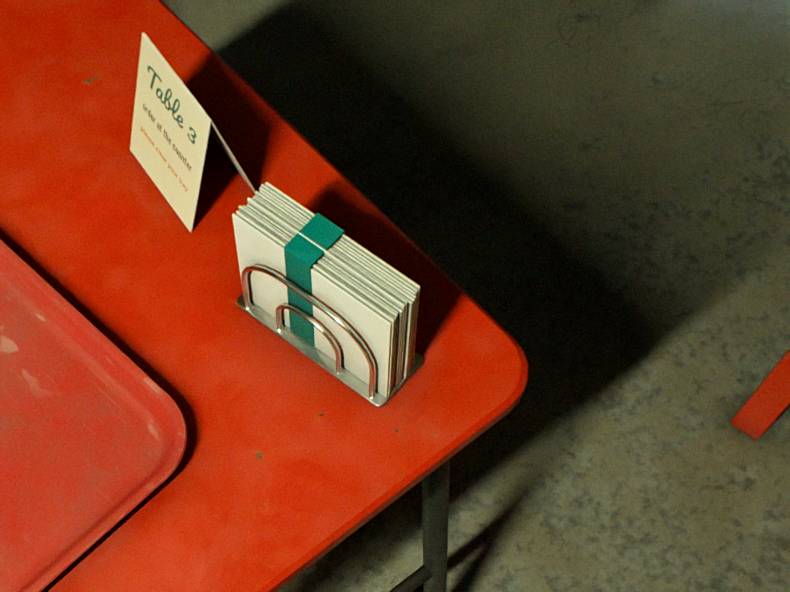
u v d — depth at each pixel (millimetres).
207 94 1255
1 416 1171
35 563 1123
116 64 1278
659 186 1970
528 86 2052
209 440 1142
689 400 1860
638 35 2057
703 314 1898
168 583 1106
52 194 1241
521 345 1917
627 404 1869
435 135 2045
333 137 2067
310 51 2122
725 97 2004
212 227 1208
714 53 2030
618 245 1948
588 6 2084
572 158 2003
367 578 1836
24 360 1185
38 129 1266
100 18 1298
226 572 1103
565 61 2058
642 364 1885
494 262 1965
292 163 1219
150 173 1229
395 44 2107
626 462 1843
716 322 1892
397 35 2111
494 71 2068
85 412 1162
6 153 1262
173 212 1219
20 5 1315
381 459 1117
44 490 1143
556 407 1881
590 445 1857
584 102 2031
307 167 1216
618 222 1960
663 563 1792
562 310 1927
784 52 2015
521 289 1945
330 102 2088
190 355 1170
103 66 1280
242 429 1142
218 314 1180
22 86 1284
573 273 1943
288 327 1162
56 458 1151
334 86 2096
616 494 1830
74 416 1162
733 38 2034
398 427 1125
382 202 2020
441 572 1562
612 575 1795
